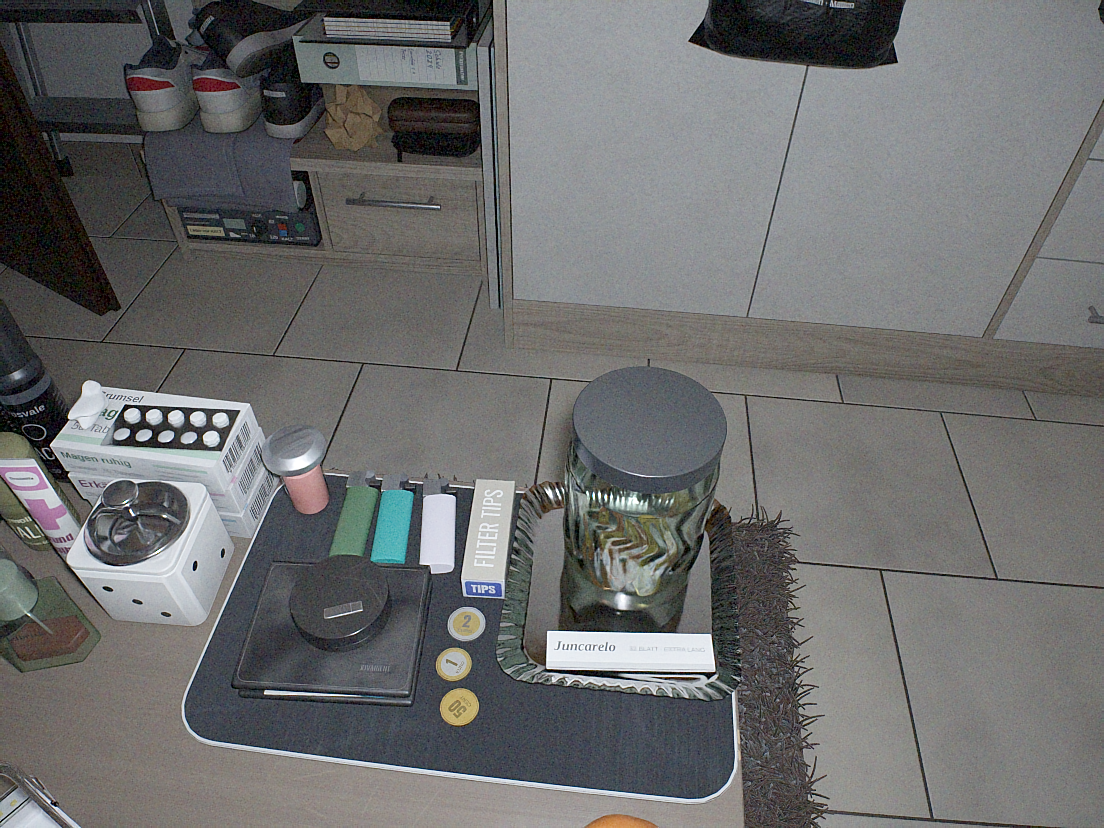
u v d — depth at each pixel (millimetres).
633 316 1323
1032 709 935
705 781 444
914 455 1236
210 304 1486
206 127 1359
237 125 1362
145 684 482
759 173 1108
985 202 1099
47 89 1698
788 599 1034
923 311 1249
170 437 518
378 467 1201
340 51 1265
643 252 1227
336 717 467
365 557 550
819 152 1075
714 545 557
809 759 892
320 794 438
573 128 1089
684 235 1197
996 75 969
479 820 430
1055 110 991
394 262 1555
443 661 492
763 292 1258
